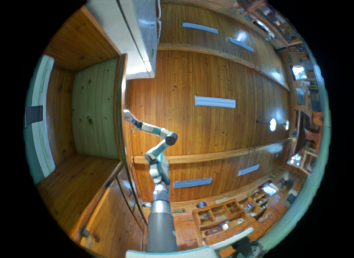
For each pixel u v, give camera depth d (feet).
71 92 1.762
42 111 0.291
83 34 0.525
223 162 9.785
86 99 1.936
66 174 1.022
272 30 1.950
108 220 0.866
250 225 3.706
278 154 11.643
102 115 2.085
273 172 11.787
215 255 0.303
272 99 9.516
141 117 8.138
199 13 6.546
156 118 8.295
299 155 7.717
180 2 5.473
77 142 2.066
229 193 10.552
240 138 9.584
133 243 1.118
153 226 1.127
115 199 1.395
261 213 4.992
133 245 1.048
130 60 2.570
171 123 8.501
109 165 1.933
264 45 8.024
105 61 1.838
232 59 7.752
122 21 0.835
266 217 3.635
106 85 1.976
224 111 8.869
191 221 7.042
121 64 1.958
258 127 9.749
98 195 0.995
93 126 2.089
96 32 0.684
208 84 8.303
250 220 4.267
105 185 1.297
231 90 8.625
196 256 0.349
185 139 8.859
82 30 0.416
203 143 9.120
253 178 11.273
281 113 10.221
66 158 1.541
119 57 1.787
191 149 9.091
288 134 11.510
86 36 0.625
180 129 8.667
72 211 0.384
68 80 1.471
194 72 7.999
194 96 8.349
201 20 6.856
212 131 9.035
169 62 7.619
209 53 7.533
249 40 7.754
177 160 8.465
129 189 2.104
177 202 9.970
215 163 9.666
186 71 7.916
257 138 9.987
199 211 7.526
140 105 7.974
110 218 0.951
